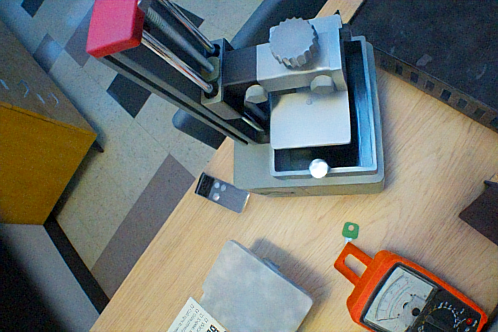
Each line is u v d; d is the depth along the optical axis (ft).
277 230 1.627
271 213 1.656
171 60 0.696
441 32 1.485
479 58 1.397
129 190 5.115
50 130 4.443
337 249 1.501
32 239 4.856
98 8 0.610
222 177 1.799
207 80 0.880
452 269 1.298
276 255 1.604
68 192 5.668
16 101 3.981
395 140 1.494
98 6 0.612
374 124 1.141
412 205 1.412
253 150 1.299
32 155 4.435
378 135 1.128
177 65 0.719
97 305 4.621
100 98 5.796
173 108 5.086
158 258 1.857
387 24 1.597
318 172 1.039
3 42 5.864
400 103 1.516
